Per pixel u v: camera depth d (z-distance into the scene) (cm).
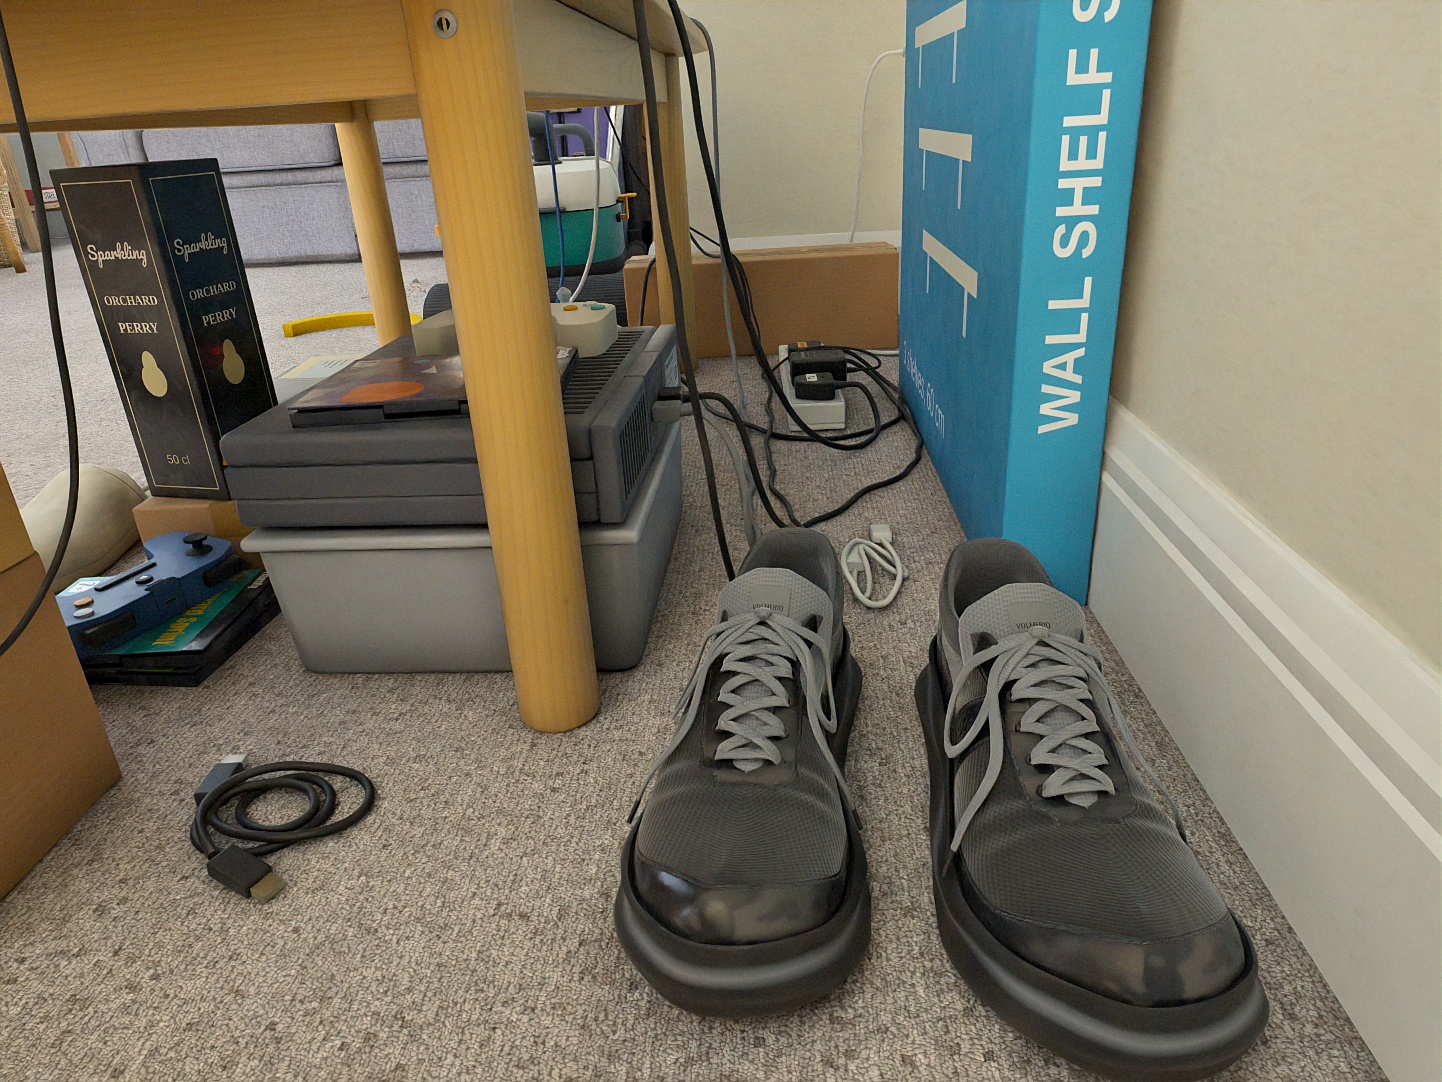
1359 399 39.7
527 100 128.6
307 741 60.7
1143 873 38.3
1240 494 50.4
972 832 42.8
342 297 227.5
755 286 144.7
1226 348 51.5
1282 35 44.9
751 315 146.5
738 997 37.8
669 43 108.8
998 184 66.6
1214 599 50.1
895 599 73.4
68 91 47.5
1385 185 37.6
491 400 51.1
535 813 53.1
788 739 46.3
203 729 62.6
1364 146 38.9
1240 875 45.9
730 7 154.8
